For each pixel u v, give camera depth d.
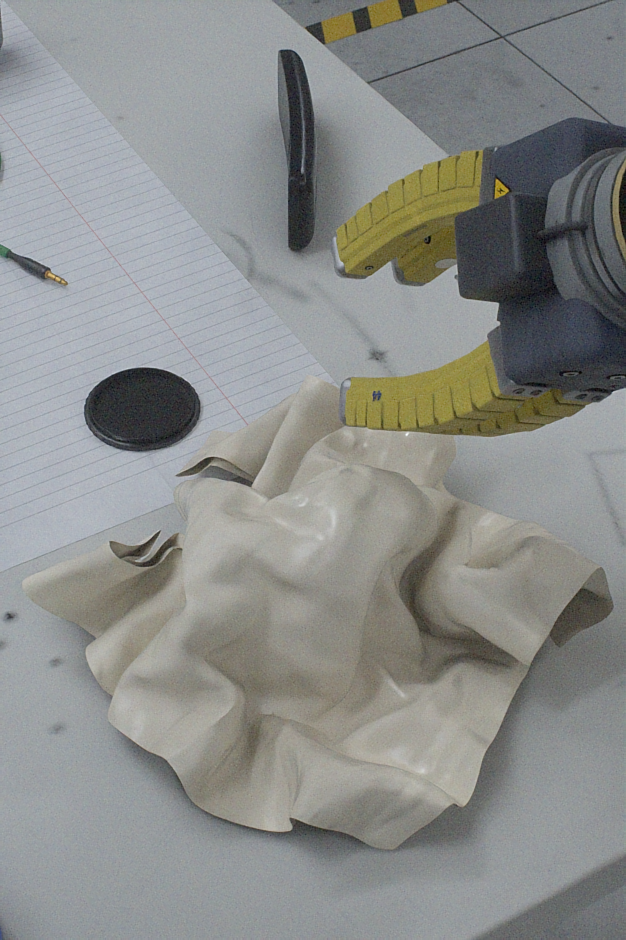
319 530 0.802
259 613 0.805
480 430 0.791
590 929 1.668
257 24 1.232
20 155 1.132
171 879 0.785
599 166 0.696
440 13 2.701
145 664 0.812
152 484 0.944
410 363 1.006
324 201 1.102
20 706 0.848
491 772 0.824
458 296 1.044
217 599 0.797
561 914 0.796
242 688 0.816
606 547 0.916
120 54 1.208
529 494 0.940
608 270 0.681
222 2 1.250
